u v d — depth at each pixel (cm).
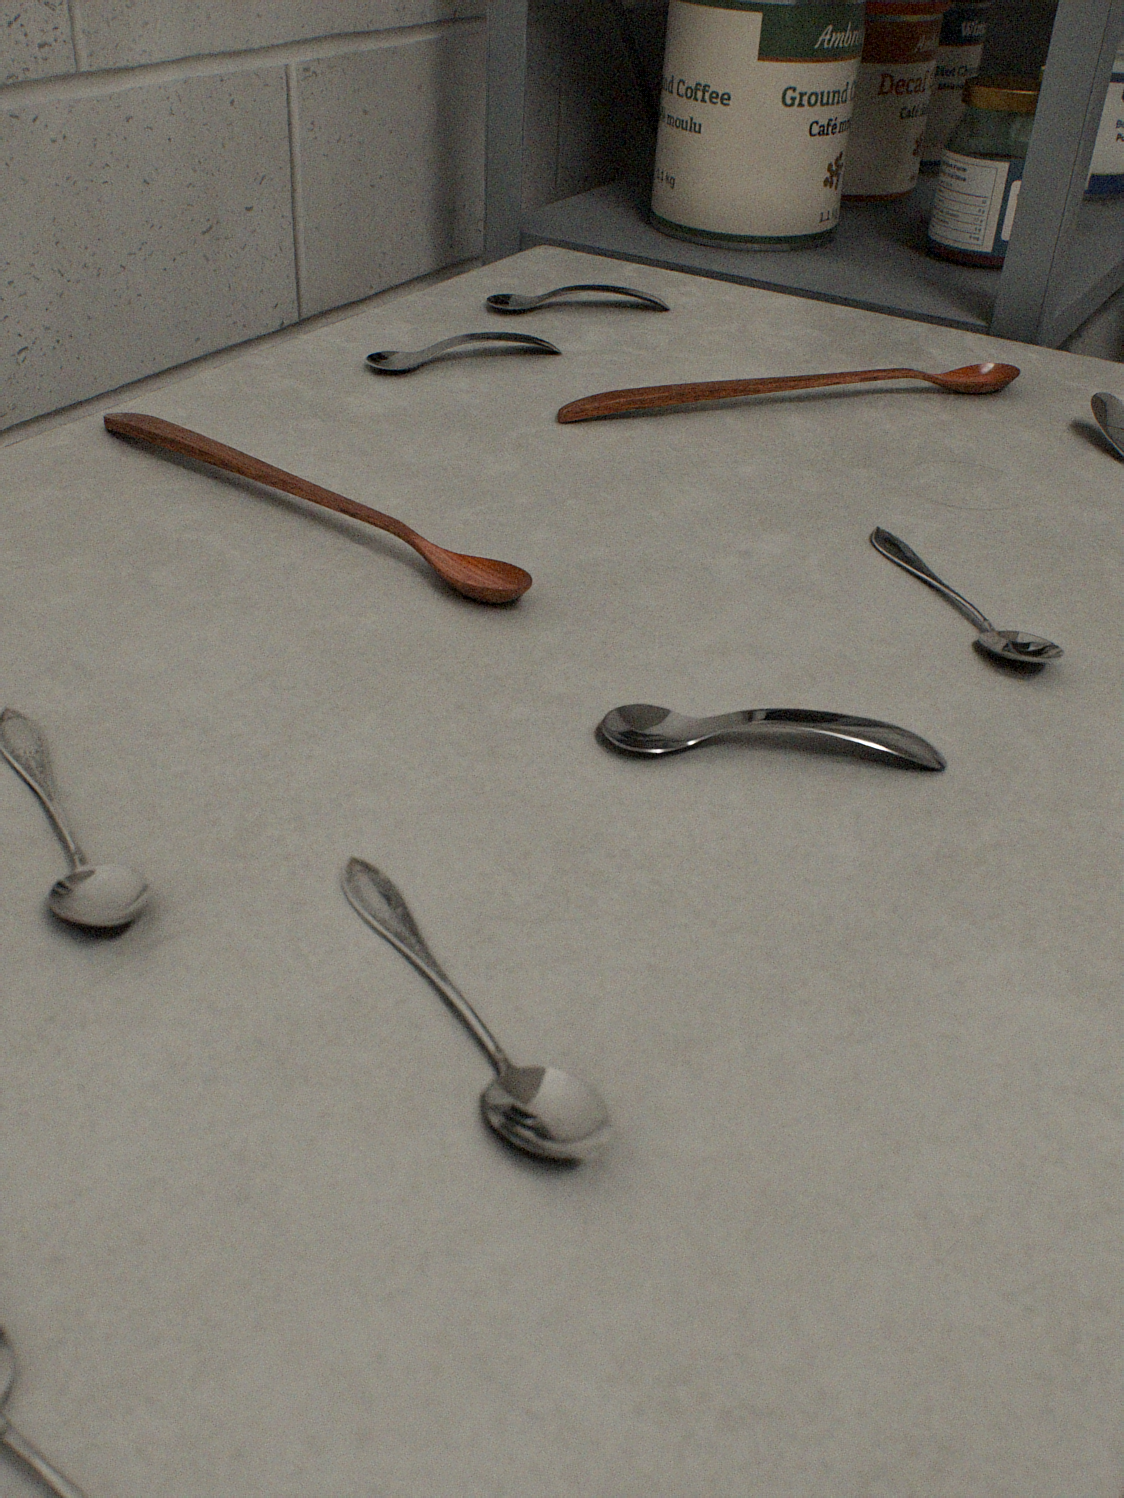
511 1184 37.1
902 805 52.2
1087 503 76.3
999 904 47.7
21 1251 34.7
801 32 107.7
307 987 42.8
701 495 74.6
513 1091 39.5
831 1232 36.3
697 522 71.8
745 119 110.9
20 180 88.9
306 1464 30.7
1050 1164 38.5
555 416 83.0
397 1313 33.8
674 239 118.0
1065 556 70.6
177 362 105.3
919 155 132.4
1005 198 111.5
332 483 73.5
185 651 58.8
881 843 50.2
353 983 43.0
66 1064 39.8
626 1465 31.0
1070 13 90.9
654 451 79.3
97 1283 34.1
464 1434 31.4
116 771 51.5
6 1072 39.4
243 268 108.2
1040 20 162.2
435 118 122.4
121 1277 34.2
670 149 115.7
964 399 89.0
